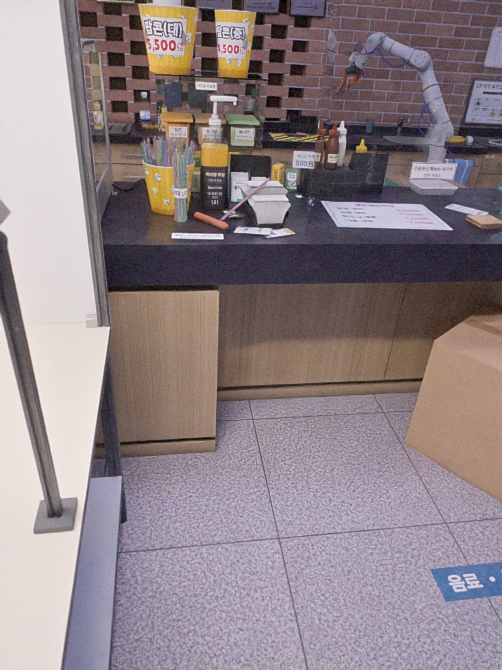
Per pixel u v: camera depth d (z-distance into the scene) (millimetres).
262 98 1802
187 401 1853
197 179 1928
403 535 1722
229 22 1665
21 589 701
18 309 611
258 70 3341
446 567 1625
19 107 1049
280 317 2094
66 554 751
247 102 1841
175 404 1853
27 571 725
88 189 1136
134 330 1664
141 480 1867
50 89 1041
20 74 1019
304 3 3089
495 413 1768
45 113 1063
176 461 1959
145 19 1635
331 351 2226
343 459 2019
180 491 1833
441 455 1998
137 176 3046
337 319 2141
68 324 1323
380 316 2164
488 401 1772
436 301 2165
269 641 1397
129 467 1919
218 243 1528
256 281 1611
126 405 1823
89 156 1094
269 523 1734
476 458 1886
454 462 1964
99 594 1248
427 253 1647
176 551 1621
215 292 1633
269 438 2100
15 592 697
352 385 2355
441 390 1898
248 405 2278
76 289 1283
